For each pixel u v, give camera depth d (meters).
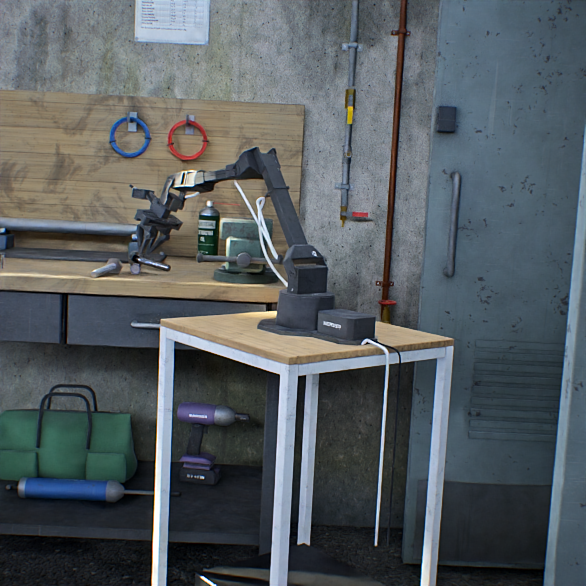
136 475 2.903
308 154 2.980
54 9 2.914
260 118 2.927
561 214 2.706
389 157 2.983
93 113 2.921
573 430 1.316
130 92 2.950
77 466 2.768
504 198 2.699
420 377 2.768
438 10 2.923
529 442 2.797
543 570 2.875
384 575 2.781
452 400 2.778
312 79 2.949
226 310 2.338
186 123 2.856
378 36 2.933
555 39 2.640
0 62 2.935
